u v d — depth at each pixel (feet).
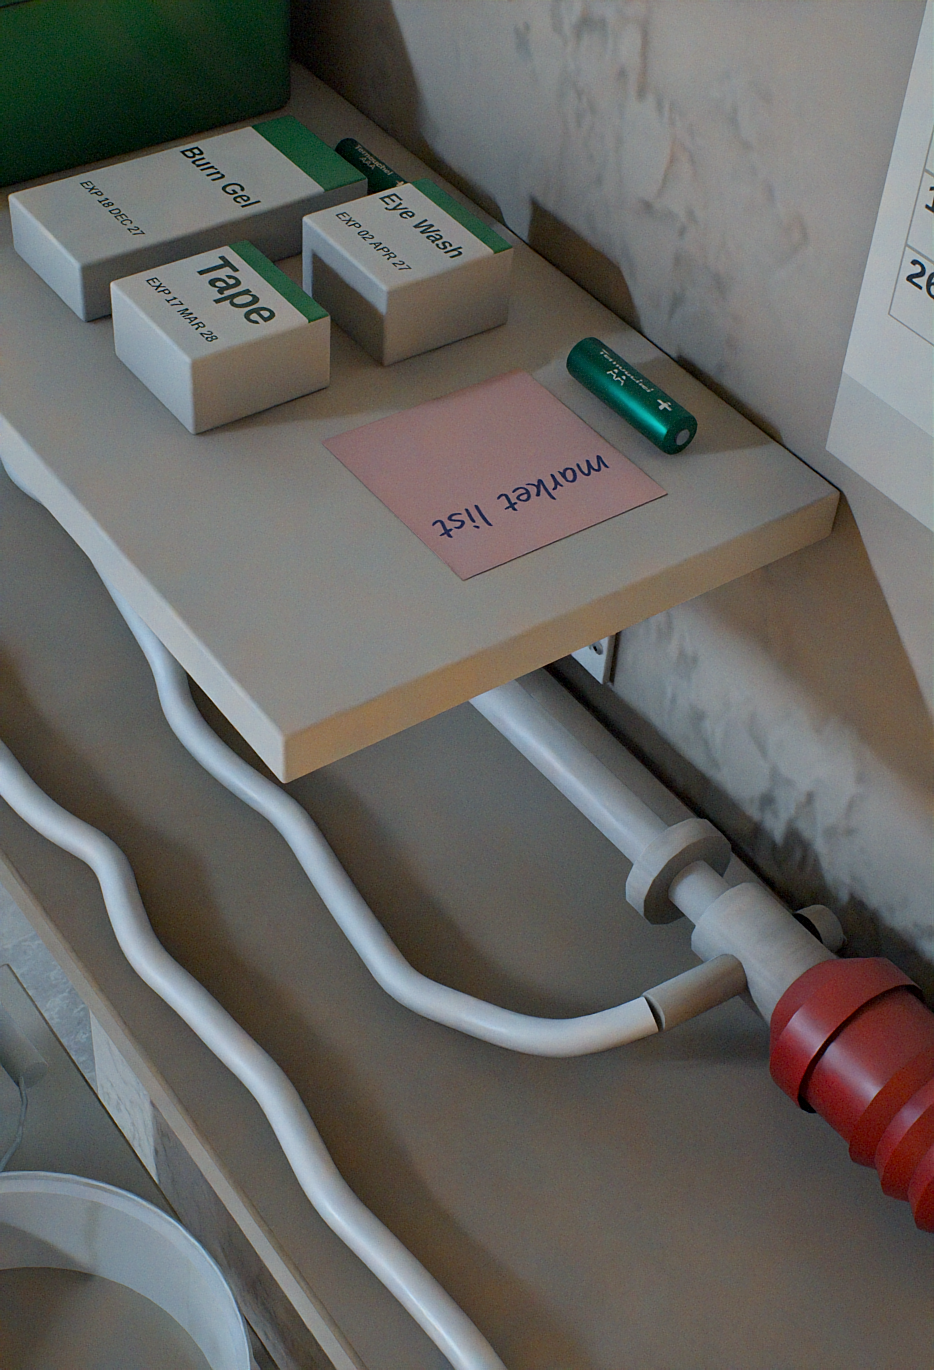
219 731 2.555
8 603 2.703
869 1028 2.077
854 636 2.143
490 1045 2.235
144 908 2.347
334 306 2.214
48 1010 6.367
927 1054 2.042
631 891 2.295
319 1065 2.205
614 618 1.962
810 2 1.858
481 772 2.528
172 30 2.384
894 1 1.776
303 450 2.067
